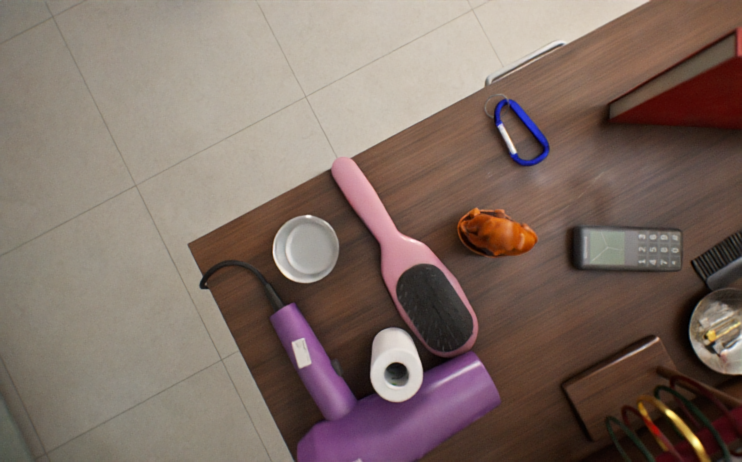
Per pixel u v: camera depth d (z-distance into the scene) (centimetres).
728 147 40.9
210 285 40.3
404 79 122.3
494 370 40.0
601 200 40.7
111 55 122.5
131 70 122.3
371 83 122.3
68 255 120.1
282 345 40.1
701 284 40.4
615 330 40.2
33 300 119.6
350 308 40.2
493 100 41.1
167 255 120.1
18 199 120.7
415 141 40.9
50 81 122.2
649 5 41.5
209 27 122.9
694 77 29.4
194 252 40.4
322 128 121.7
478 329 40.2
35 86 122.1
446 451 39.7
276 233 40.5
